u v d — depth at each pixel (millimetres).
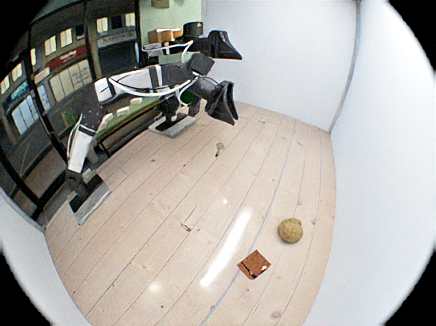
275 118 851
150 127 744
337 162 541
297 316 181
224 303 240
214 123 790
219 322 198
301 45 543
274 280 277
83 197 396
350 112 487
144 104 2044
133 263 299
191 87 389
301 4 349
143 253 326
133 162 580
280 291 251
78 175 341
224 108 404
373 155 262
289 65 666
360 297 79
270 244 354
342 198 389
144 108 2016
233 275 297
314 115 776
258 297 247
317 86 652
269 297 243
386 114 201
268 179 520
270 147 649
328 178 513
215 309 228
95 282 219
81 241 304
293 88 748
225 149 637
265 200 459
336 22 316
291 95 785
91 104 253
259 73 799
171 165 569
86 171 1579
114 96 285
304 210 422
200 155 610
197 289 268
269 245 352
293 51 594
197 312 219
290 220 355
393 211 123
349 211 311
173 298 244
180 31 1960
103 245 318
